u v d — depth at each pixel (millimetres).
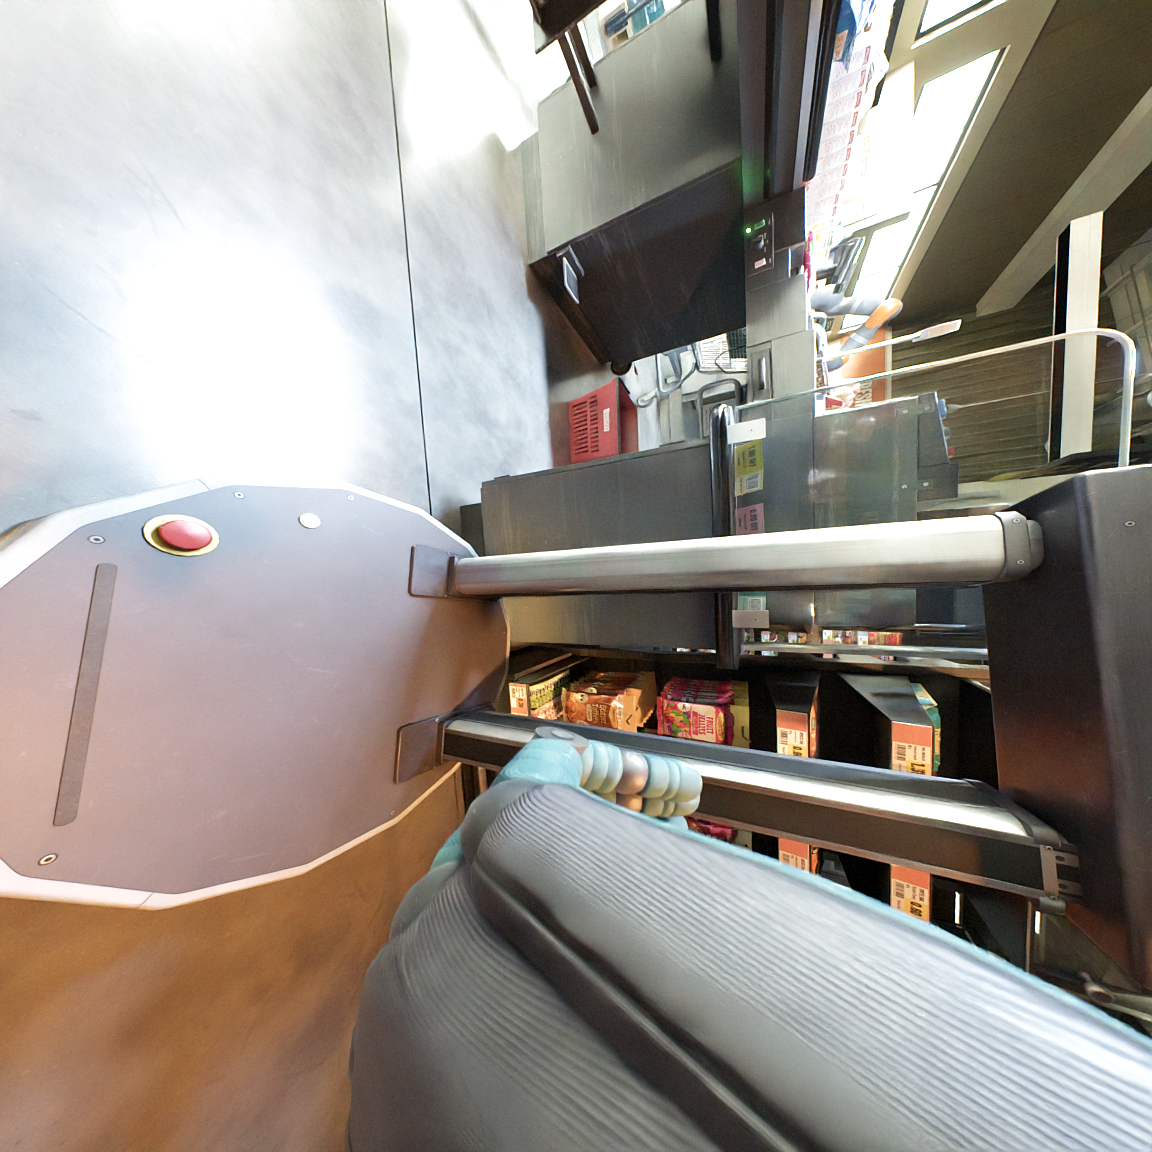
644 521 750
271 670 383
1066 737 292
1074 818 286
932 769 556
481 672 673
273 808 382
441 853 61
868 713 871
